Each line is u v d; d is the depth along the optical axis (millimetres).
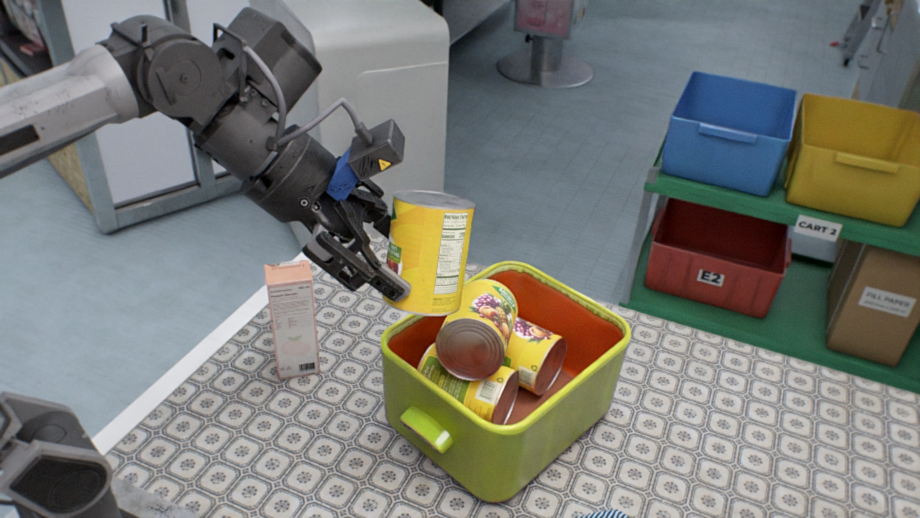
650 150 3406
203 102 550
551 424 768
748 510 802
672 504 803
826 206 1893
